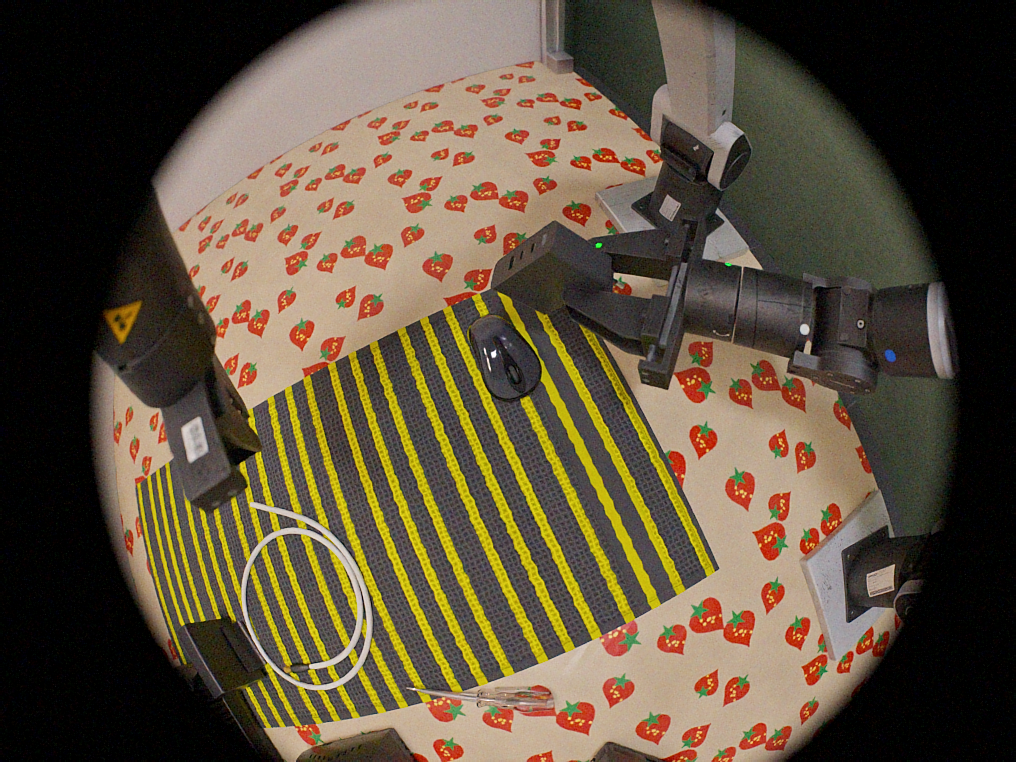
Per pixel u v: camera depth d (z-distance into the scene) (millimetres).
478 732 313
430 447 395
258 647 328
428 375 417
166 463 398
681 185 367
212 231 516
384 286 454
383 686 326
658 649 333
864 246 519
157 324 105
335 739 305
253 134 483
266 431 406
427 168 512
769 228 760
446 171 507
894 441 594
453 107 559
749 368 410
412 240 472
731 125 269
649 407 401
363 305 448
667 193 391
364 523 375
